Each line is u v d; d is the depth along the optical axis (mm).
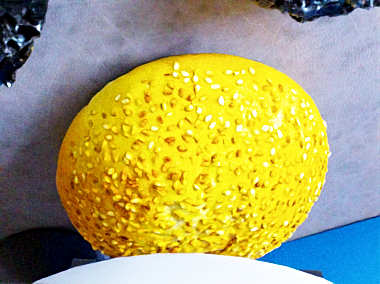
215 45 215
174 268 112
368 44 223
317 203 278
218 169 201
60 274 118
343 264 284
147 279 108
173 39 211
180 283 107
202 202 206
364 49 224
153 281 107
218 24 209
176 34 210
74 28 203
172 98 200
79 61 212
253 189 206
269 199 211
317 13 190
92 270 115
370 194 279
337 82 233
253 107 203
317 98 237
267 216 215
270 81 208
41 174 245
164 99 200
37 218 262
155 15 204
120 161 203
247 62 210
